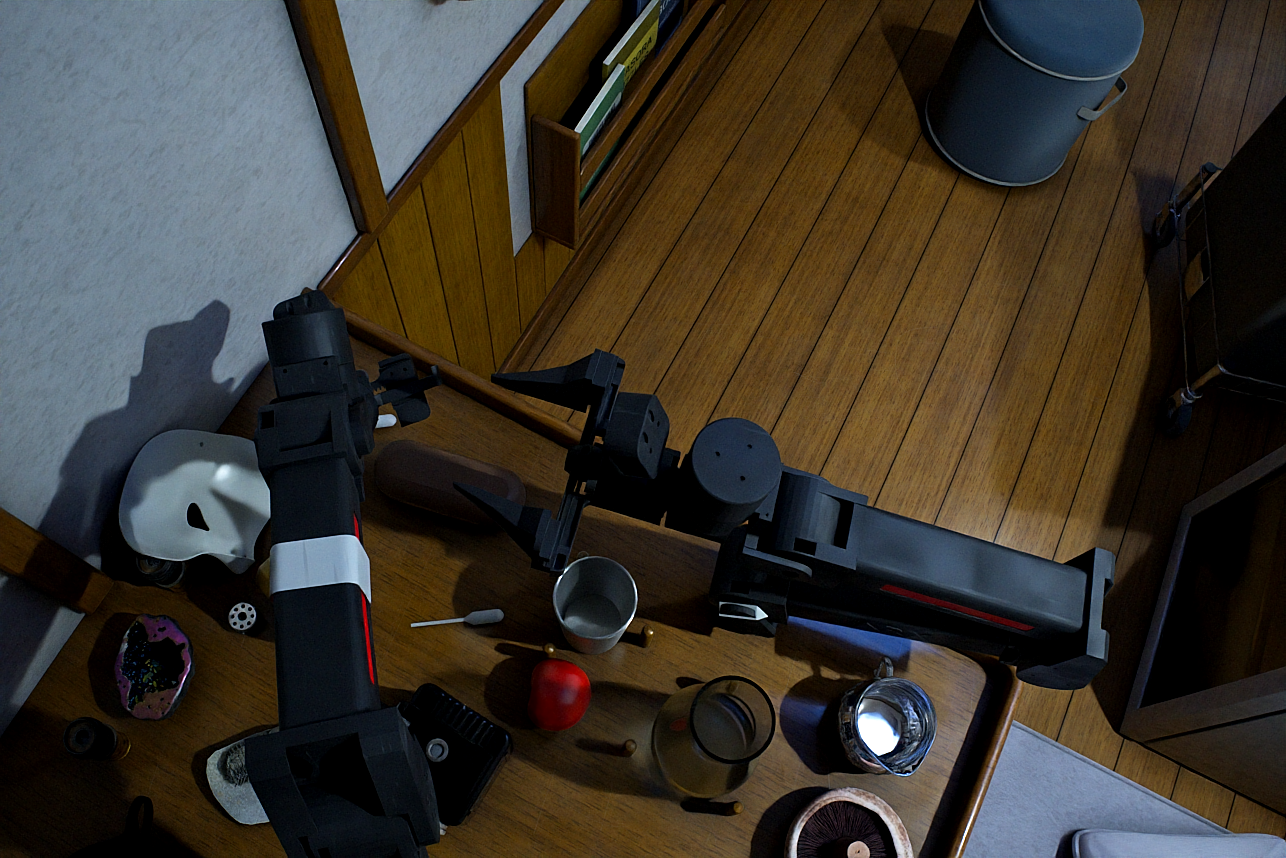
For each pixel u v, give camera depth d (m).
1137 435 1.923
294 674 0.542
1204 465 1.908
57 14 0.572
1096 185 2.162
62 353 0.724
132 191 0.715
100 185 0.680
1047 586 0.716
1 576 0.769
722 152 2.118
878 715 0.921
